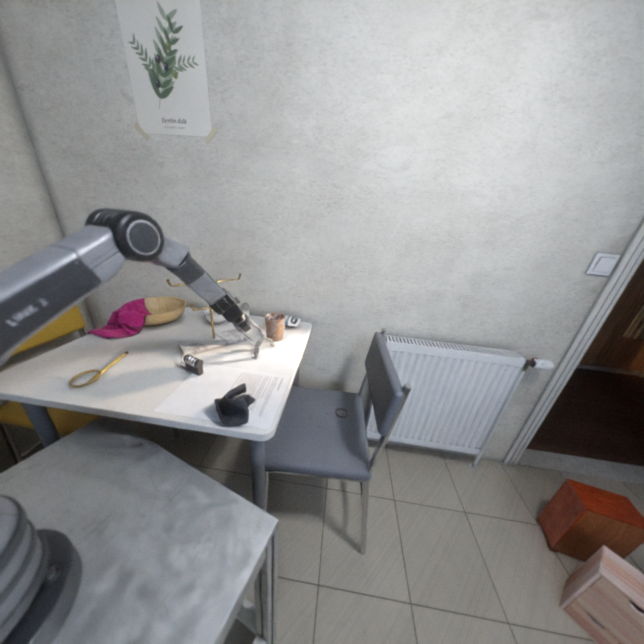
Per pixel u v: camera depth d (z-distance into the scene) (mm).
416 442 1253
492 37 718
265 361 809
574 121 771
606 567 756
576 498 931
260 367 775
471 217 909
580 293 971
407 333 1125
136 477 523
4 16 829
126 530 438
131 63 840
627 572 749
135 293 1205
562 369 1091
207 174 953
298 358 843
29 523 338
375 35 745
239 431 546
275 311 1157
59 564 359
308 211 965
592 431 1653
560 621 817
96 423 638
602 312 975
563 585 903
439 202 901
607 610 743
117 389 631
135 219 372
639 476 1355
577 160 808
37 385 620
